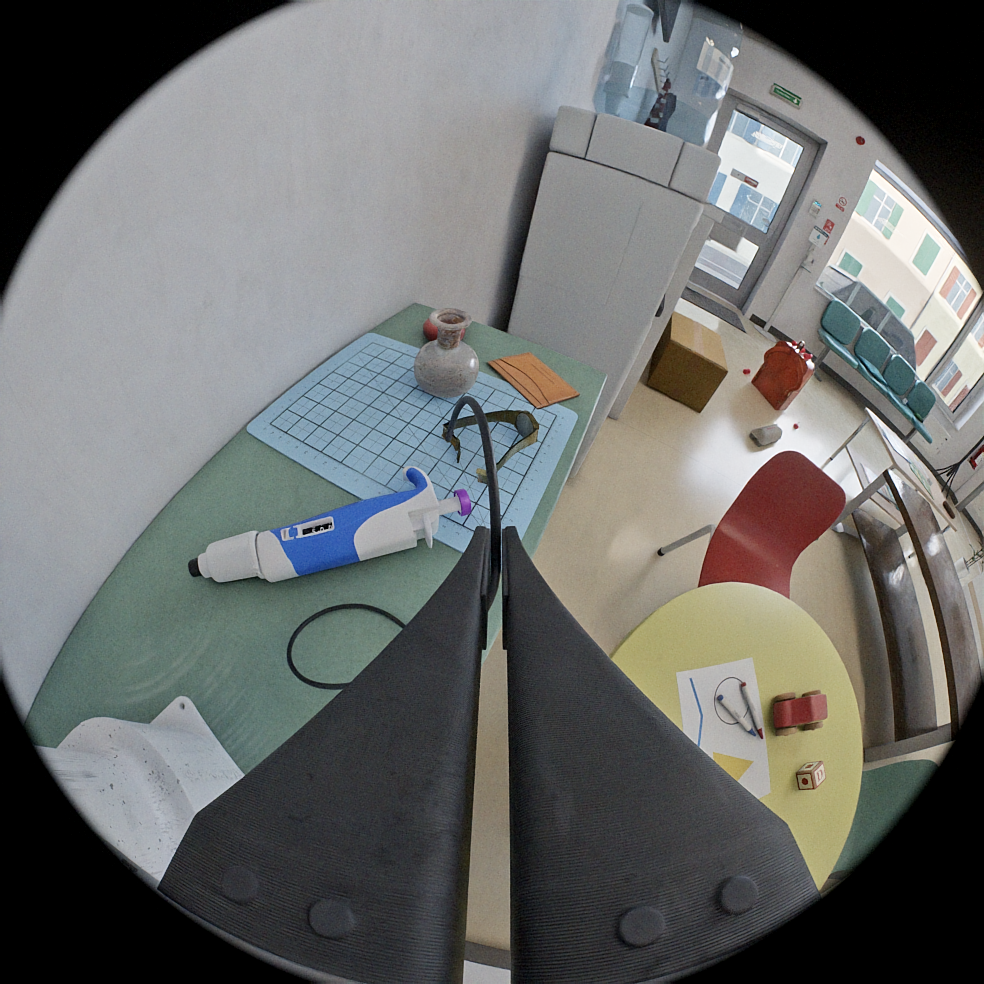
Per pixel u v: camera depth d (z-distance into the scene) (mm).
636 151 447
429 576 267
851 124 958
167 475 245
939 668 841
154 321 174
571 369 467
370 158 270
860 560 1222
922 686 638
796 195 1980
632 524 1113
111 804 51
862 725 705
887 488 1431
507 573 88
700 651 398
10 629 88
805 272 2366
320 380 374
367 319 439
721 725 336
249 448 306
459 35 206
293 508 278
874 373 2187
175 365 212
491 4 183
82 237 85
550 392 416
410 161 322
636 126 408
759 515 732
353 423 342
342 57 146
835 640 934
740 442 1531
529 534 303
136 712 146
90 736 81
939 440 2217
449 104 296
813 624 440
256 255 233
